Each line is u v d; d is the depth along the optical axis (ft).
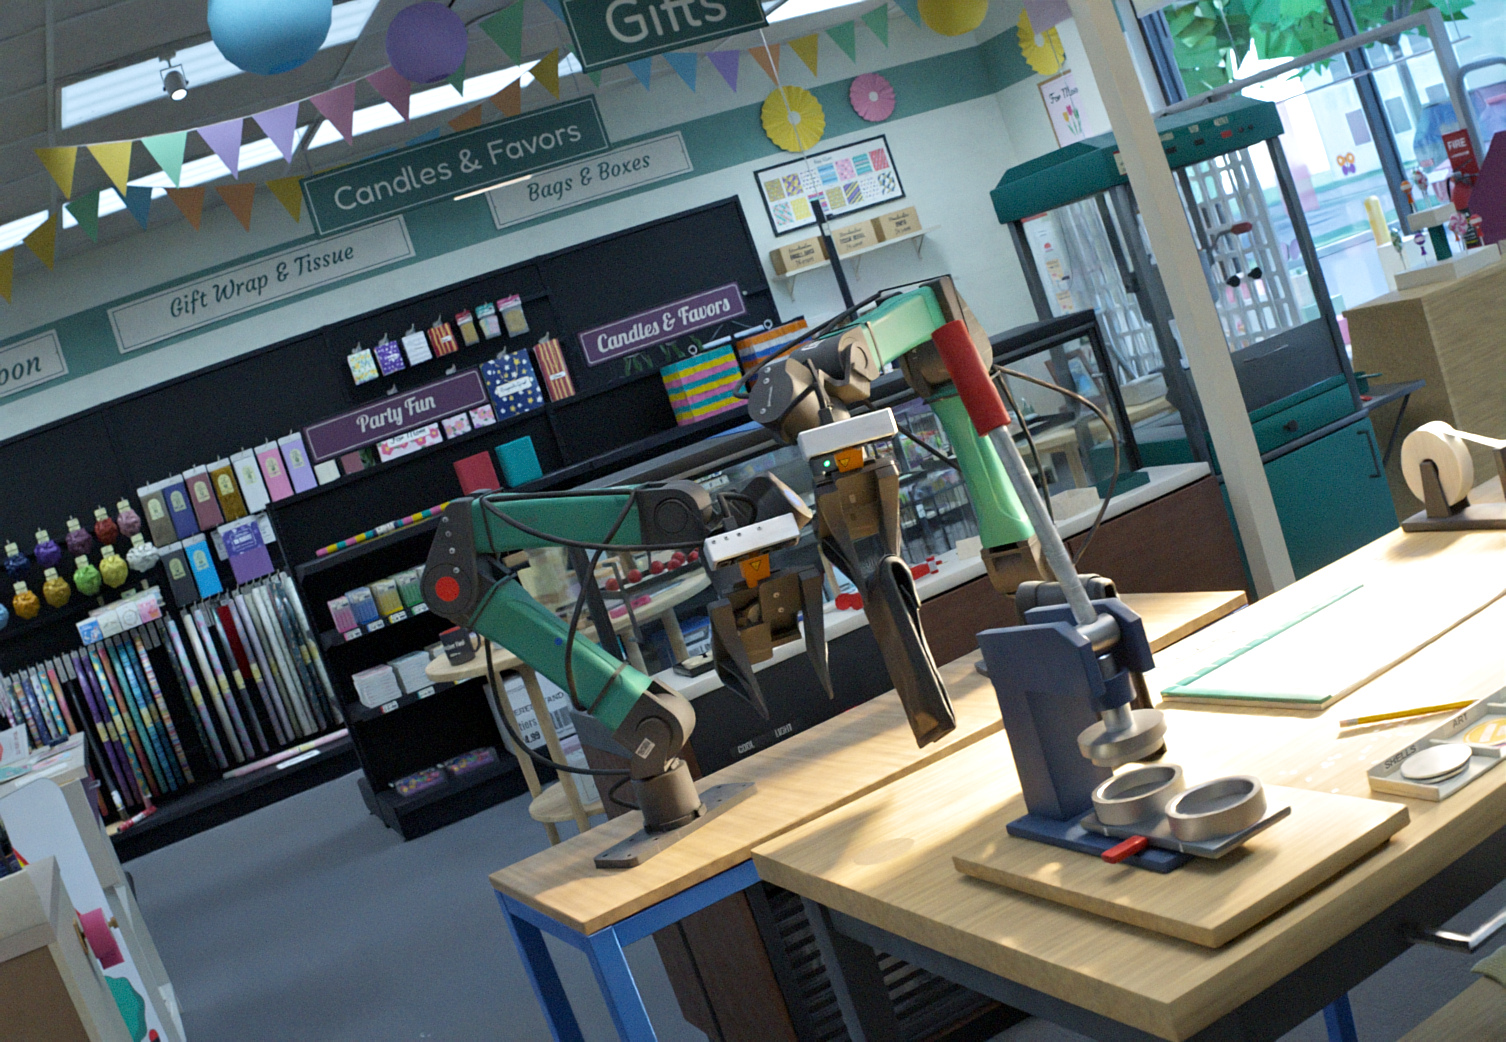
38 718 25.113
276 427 27.587
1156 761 4.815
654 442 22.099
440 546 5.737
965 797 5.123
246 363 27.412
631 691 5.764
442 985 14.469
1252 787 3.792
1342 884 3.522
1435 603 5.213
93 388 26.642
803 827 5.390
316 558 21.367
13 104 16.615
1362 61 24.988
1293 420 11.185
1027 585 4.992
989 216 33.299
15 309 26.137
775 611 5.479
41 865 9.325
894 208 32.473
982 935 4.005
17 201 21.073
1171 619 6.443
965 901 4.266
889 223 31.710
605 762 10.628
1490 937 3.501
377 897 18.215
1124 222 10.823
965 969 4.423
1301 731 4.600
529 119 22.619
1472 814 3.649
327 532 21.432
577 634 5.874
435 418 22.021
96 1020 7.888
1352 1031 6.666
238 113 21.390
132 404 26.650
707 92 31.033
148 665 25.791
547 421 22.617
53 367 26.343
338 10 18.046
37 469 26.004
